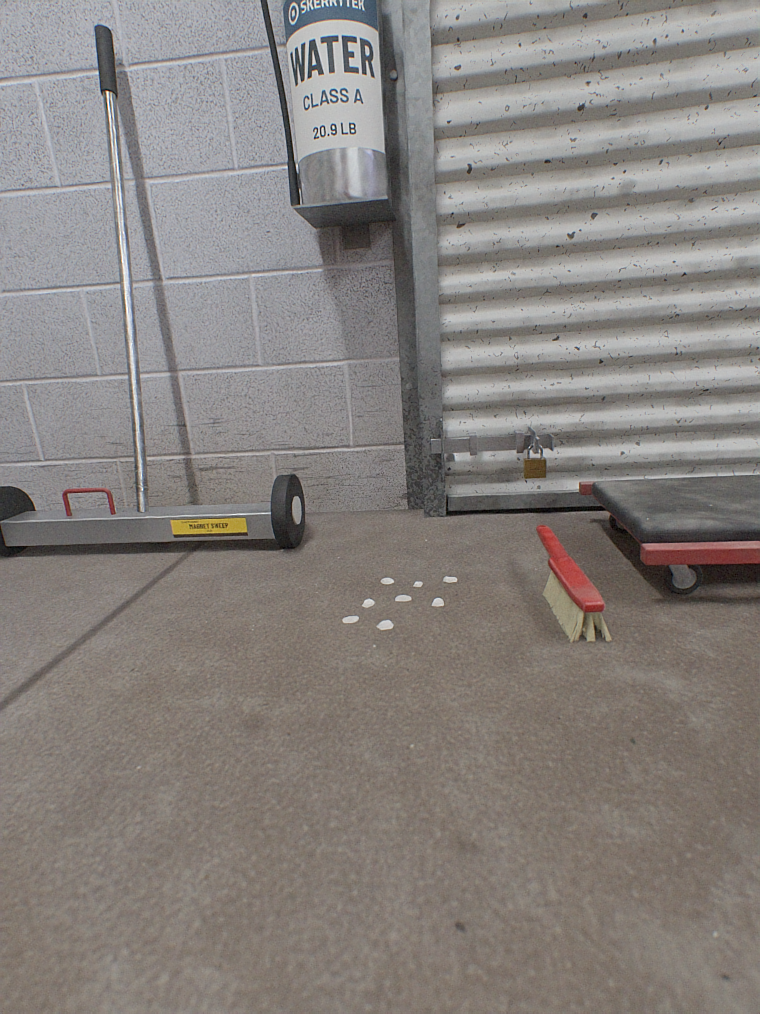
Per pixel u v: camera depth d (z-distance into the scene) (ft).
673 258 3.677
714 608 2.595
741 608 2.580
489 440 3.985
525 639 2.433
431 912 1.303
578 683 2.103
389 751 1.817
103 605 3.091
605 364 3.915
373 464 4.436
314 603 2.924
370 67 3.257
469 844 1.467
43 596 3.276
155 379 4.437
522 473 4.206
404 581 3.120
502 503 4.158
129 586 3.330
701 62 3.402
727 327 3.780
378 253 3.997
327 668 2.315
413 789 1.657
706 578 2.906
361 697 2.107
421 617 2.692
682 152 3.526
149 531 3.797
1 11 3.844
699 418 3.905
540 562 3.253
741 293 3.689
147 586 3.310
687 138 3.463
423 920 1.286
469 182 3.703
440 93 3.584
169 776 1.782
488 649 2.373
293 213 3.984
